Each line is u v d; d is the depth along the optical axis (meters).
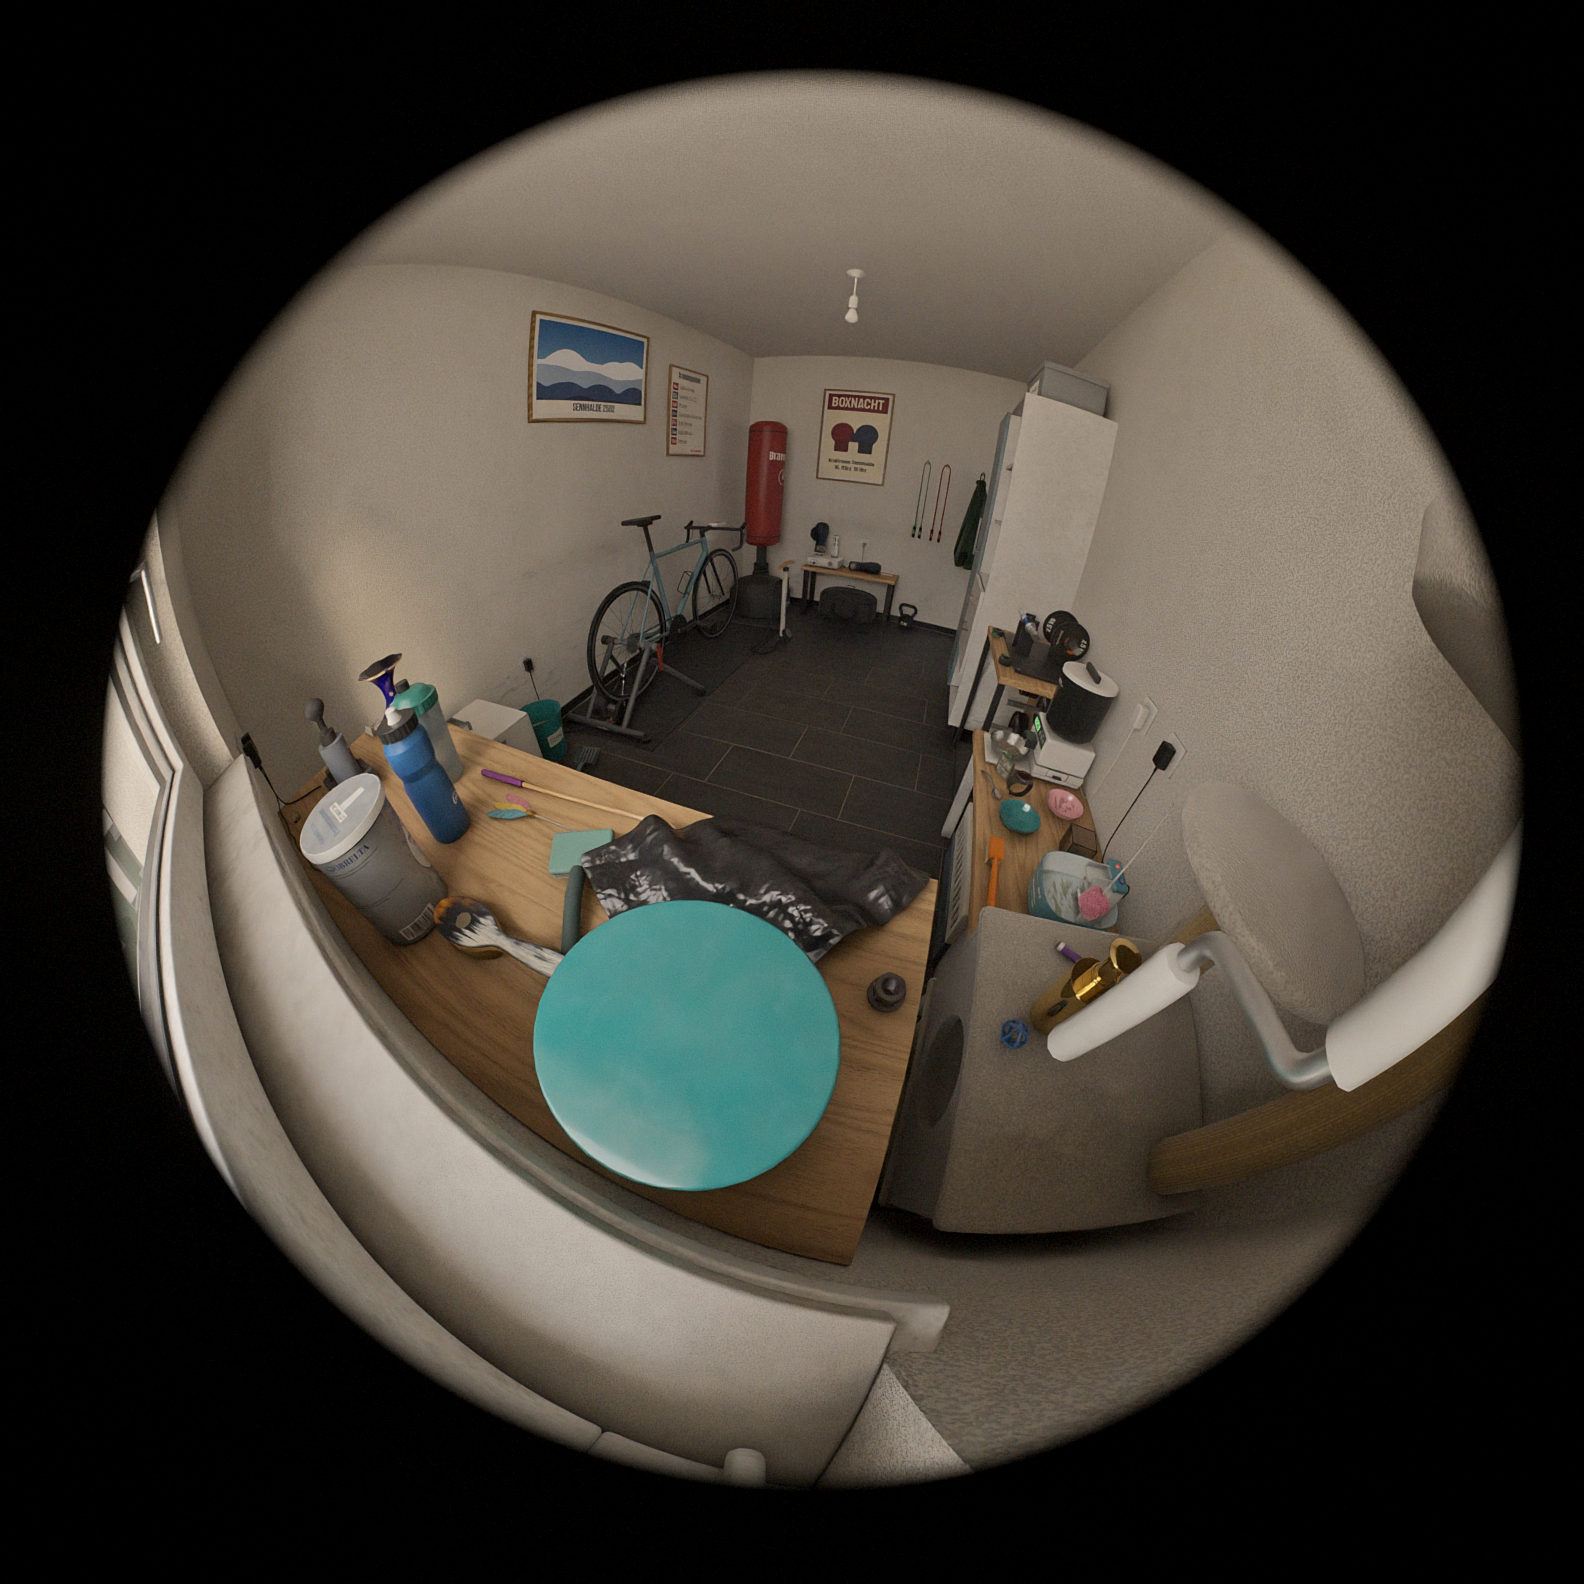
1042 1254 0.249
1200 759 0.646
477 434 0.963
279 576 0.461
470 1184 0.090
